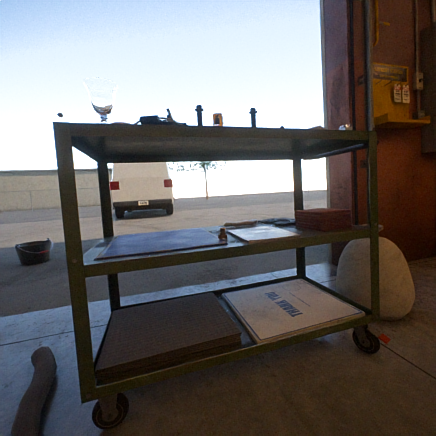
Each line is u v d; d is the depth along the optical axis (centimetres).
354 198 177.6
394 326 108.7
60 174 58.3
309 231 90.7
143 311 101.3
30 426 63.4
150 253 69.3
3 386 85.8
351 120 174.1
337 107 184.0
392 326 108.7
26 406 69.5
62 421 70.9
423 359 87.4
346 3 169.1
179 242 82.2
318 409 70.1
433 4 186.9
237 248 73.2
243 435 63.8
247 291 122.2
